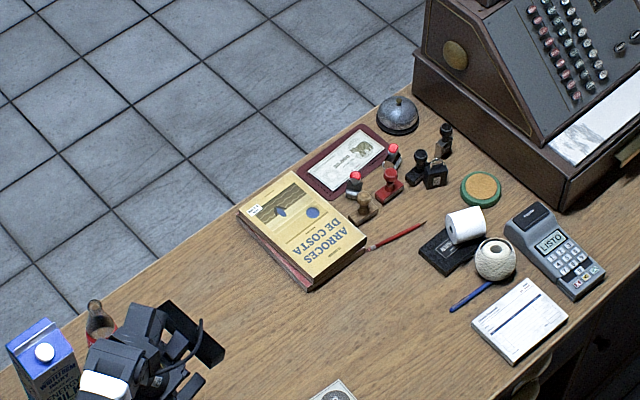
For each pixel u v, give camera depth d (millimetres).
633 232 2244
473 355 2084
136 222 3396
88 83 3707
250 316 2125
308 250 2151
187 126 3608
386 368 2067
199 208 3429
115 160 3527
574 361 2523
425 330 2113
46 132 3588
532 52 2176
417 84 2392
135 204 3434
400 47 3814
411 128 2371
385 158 2289
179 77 3725
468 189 2271
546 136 2187
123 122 3614
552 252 2176
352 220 2229
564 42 2192
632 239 2234
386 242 2217
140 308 1648
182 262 2190
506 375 2061
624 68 2282
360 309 2137
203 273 2177
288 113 3643
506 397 2243
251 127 3609
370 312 2134
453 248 2197
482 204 2260
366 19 3886
